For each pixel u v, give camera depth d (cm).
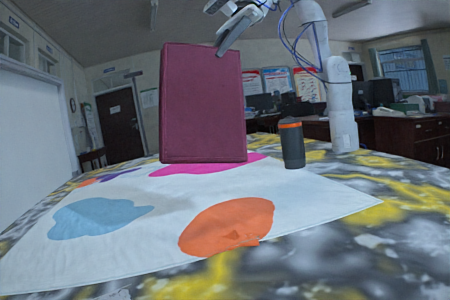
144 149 650.7
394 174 55.1
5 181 75.8
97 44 427.1
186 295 29.5
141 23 392.6
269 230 41.7
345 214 41.4
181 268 35.5
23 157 93.2
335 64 75.8
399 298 20.9
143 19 376.2
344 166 68.7
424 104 189.0
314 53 81.8
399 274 24.3
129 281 33.9
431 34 450.7
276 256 34.3
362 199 45.6
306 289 26.7
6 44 174.8
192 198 63.3
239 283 30.2
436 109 192.4
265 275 30.8
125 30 403.7
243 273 32.1
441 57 455.5
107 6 281.6
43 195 109.2
